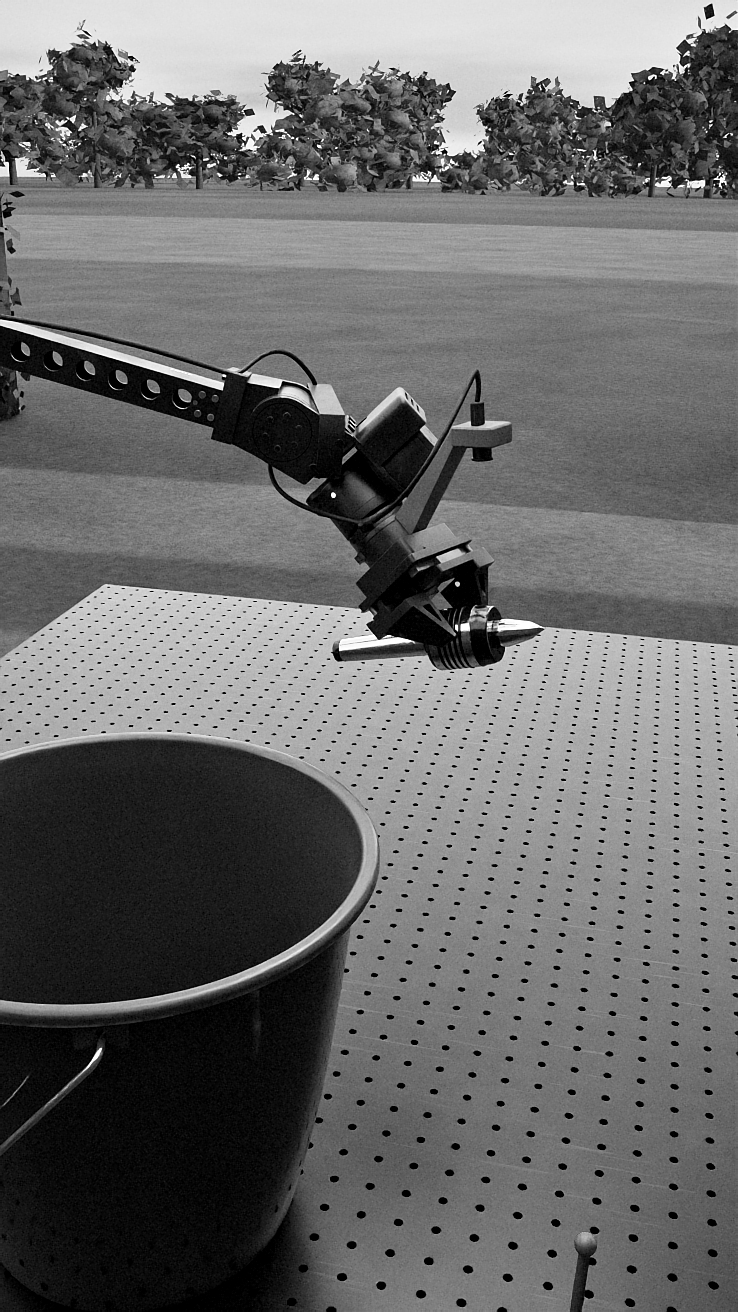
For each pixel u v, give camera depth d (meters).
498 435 0.915
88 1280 0.678
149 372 0.960
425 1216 0.786
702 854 1.218
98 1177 0.625
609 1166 0.828
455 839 1.236
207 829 0.842
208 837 0.843
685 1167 0.828
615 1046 0.944
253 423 0.960
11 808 0.804
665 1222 0.783
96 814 0.837
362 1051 0.935
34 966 0.838
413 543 0.965
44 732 1.453
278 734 1.459
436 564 0.975
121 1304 0.694
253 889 0.839
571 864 1.194
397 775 1.365
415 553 0.949
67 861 0.837
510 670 1.658
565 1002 0.994
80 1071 0.556
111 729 1.464
